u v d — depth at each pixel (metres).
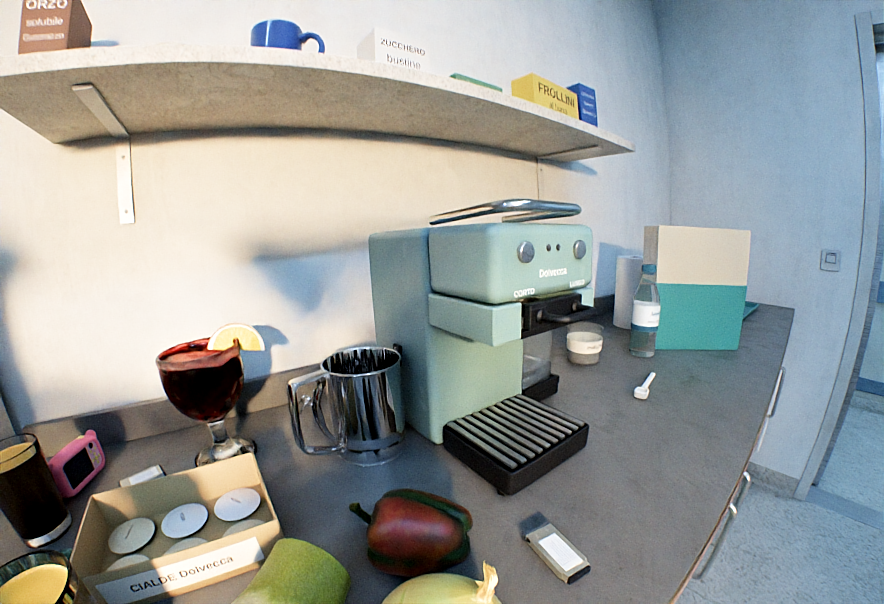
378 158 0.652
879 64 0.618
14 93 0.195
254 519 0.315
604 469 0.375
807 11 0.697
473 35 0.711
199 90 0.336
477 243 0.305
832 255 0.890
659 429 0.438
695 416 0.454
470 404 0.461
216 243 0.521
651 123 1.270
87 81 0.234
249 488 0.363
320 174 0.597
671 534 0.261
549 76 0.874
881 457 1.052
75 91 0.235
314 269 0.626
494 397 0.485
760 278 1.174
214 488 0.339
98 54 0.214
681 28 1.154
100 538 0.237
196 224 0.497
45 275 0.367
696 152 1.302
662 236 0.693
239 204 0.530
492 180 0.820
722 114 1.146
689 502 0.294
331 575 0.209
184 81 0.305
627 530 0.279
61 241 0.375
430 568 0.240
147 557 0.241
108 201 0.408
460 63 0.708
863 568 0.623
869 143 0.680
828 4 0.625
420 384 0.443
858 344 0.836
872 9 0.514
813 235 0.947
